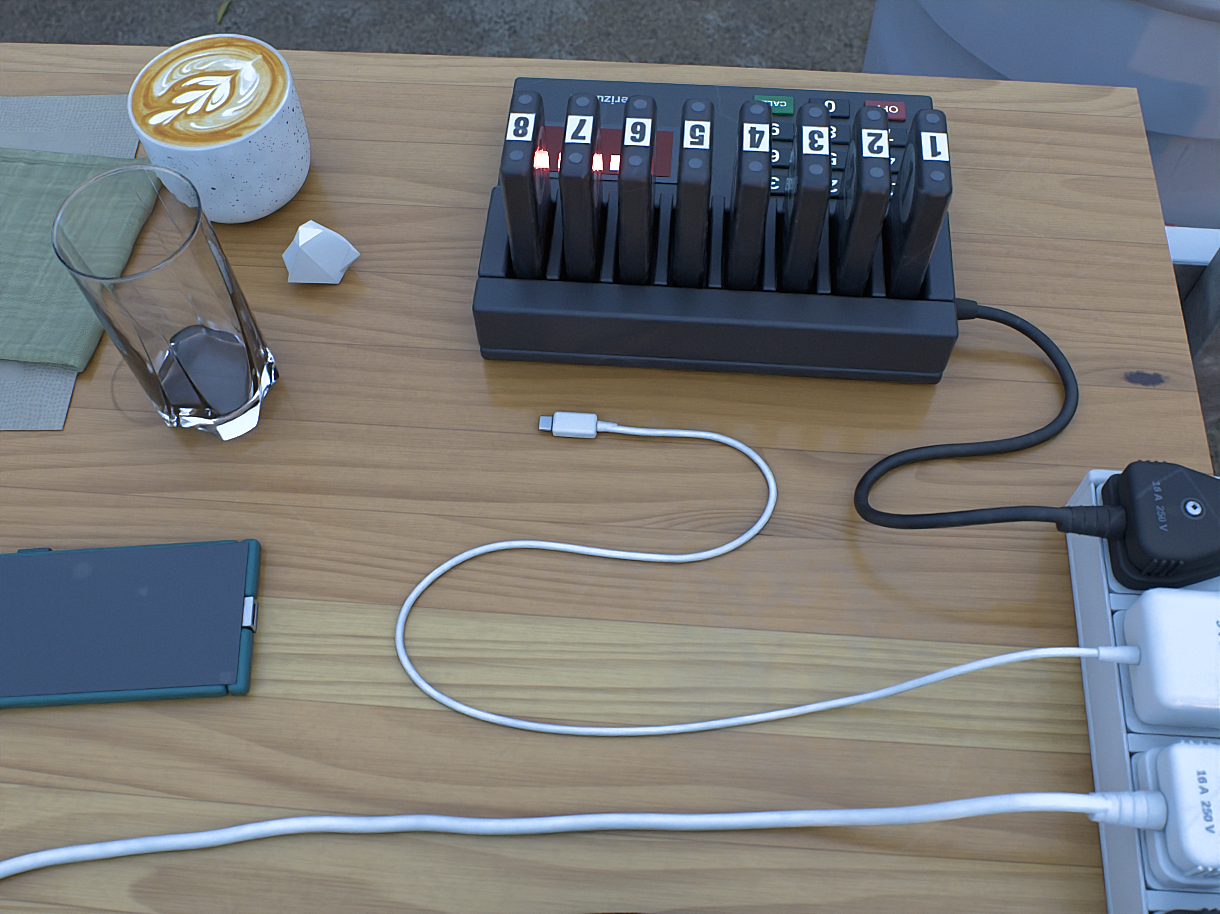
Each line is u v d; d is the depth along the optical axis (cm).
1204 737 46.8
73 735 51.6
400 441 58.6
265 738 51.4
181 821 49.7
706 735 51.1
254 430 59.0
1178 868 43.1
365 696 52.2
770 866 48.4
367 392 60.0
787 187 56.7
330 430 59.0
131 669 52.0
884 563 54.9
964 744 50.7
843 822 47.7
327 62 71.7
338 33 182.6
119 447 58.7
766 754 50.7
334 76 71.1
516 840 49.1
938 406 59.0
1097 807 43.5
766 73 70.5
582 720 51.6
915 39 108.8
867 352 57.3
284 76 61.7
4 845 49.3
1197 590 46.5
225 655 52.2
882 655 52.7
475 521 56.4
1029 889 47.7
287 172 63.4
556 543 55.3
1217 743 46.5
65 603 53.6
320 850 49.0
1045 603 53.8
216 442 58.7
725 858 48.6
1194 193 102.7
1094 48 91.2
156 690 51.6
